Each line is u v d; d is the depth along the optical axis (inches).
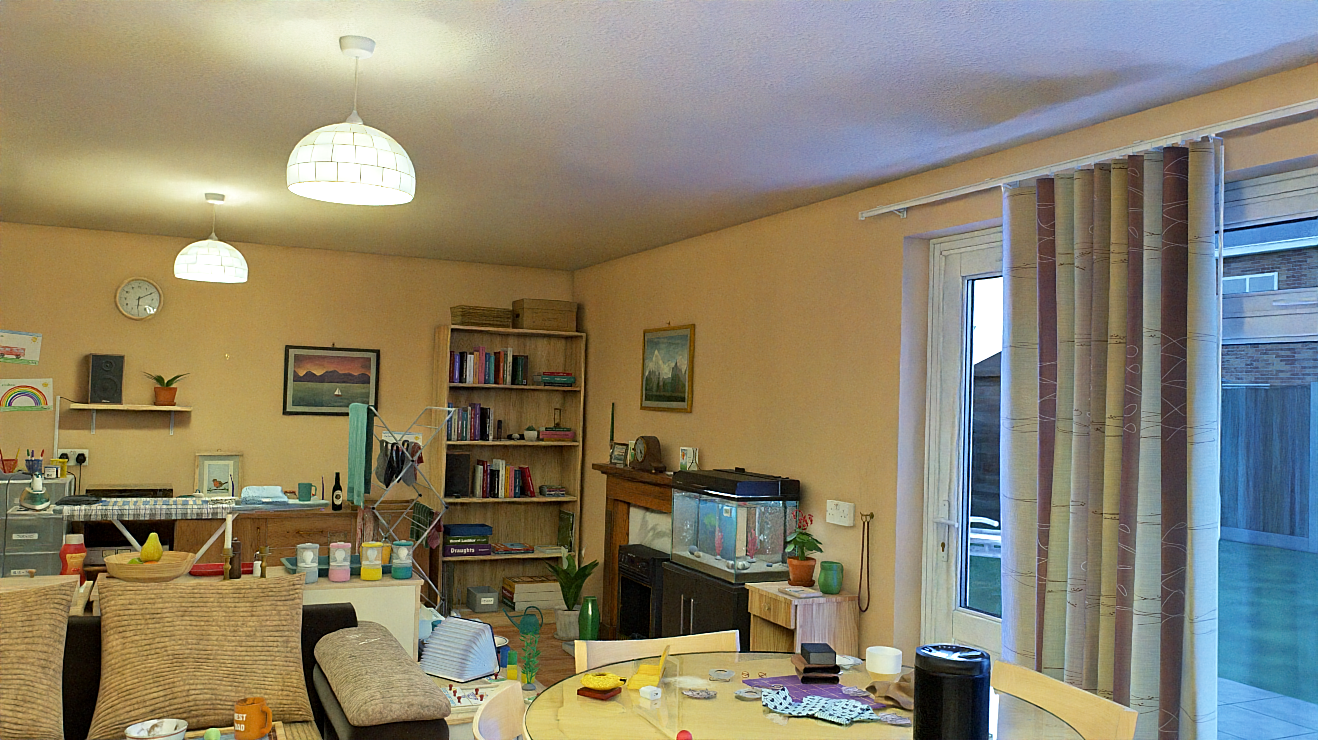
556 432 264.56
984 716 81.82
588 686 94.31
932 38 94.61
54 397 227.31
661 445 224.38
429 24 95.13
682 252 219.04
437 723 107.87
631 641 114.22
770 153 140.27
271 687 119.98
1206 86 105.87
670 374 220.34
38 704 110.72
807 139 132.21
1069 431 114.38
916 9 87.83
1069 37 93.25
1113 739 93.52
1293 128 99.46
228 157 153.36
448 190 173.12
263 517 227.91
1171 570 100.78
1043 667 115.41
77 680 120.13
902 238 152.57
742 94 113.73
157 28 98.53
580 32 95.96
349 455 201.36
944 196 137.79
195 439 239.14
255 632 123.06
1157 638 102.58
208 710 116.29
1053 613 115.07
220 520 224.63
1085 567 111.32
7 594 117.24
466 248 242.02
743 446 192.28
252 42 101.68
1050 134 126.12
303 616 132.28
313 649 131.52
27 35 101.73
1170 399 101.84
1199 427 99.69
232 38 100.69
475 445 265.56
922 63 101.58
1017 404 123.53
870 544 156.39
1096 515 108.49
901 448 151.64
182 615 121.17
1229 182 110.41
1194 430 99.49
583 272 272.04
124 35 100.82
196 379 239.42
